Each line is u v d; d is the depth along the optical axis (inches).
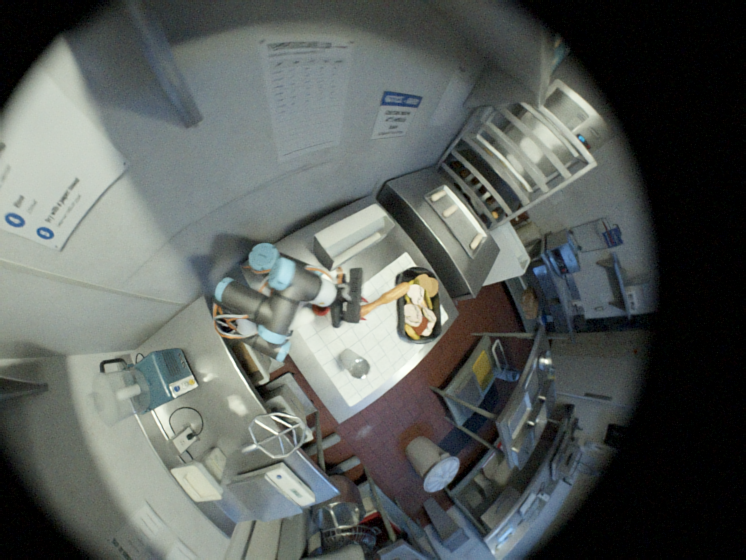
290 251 25.68
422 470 27.65
